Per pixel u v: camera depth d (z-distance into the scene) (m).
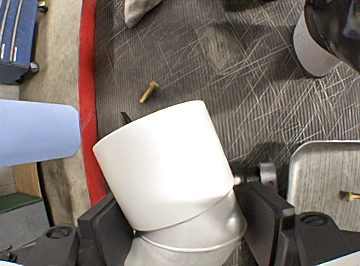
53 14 1.611
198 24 0.211
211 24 0.205
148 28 0.236
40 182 1.768
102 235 0.060
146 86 0.241
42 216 1.443
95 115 0.274
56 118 1.219
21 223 1.228
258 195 0.072
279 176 0.189
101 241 0.058
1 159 0.858
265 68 0.187
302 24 0.130
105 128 0.269
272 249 0.055
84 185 1.479
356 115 0.152
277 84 0.184
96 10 0.273
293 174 0.170
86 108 0.257
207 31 0.207
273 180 0.146
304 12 0.120
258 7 0.182
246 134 0.200
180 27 0.219
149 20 0.234
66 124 1.294
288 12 0.170
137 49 0.243
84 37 0.251
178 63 0.223
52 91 1.596
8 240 1.074
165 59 0.229
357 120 0.151
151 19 0.233
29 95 1.785
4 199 1.412
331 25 0.085
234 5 0.192
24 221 1.259
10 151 0.894
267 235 0.059
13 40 1.295
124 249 0.078
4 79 1.542
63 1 1.547
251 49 0.191
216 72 0.208
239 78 0.199
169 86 0.229
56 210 1.687
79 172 1.491
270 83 0.187
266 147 0.193
